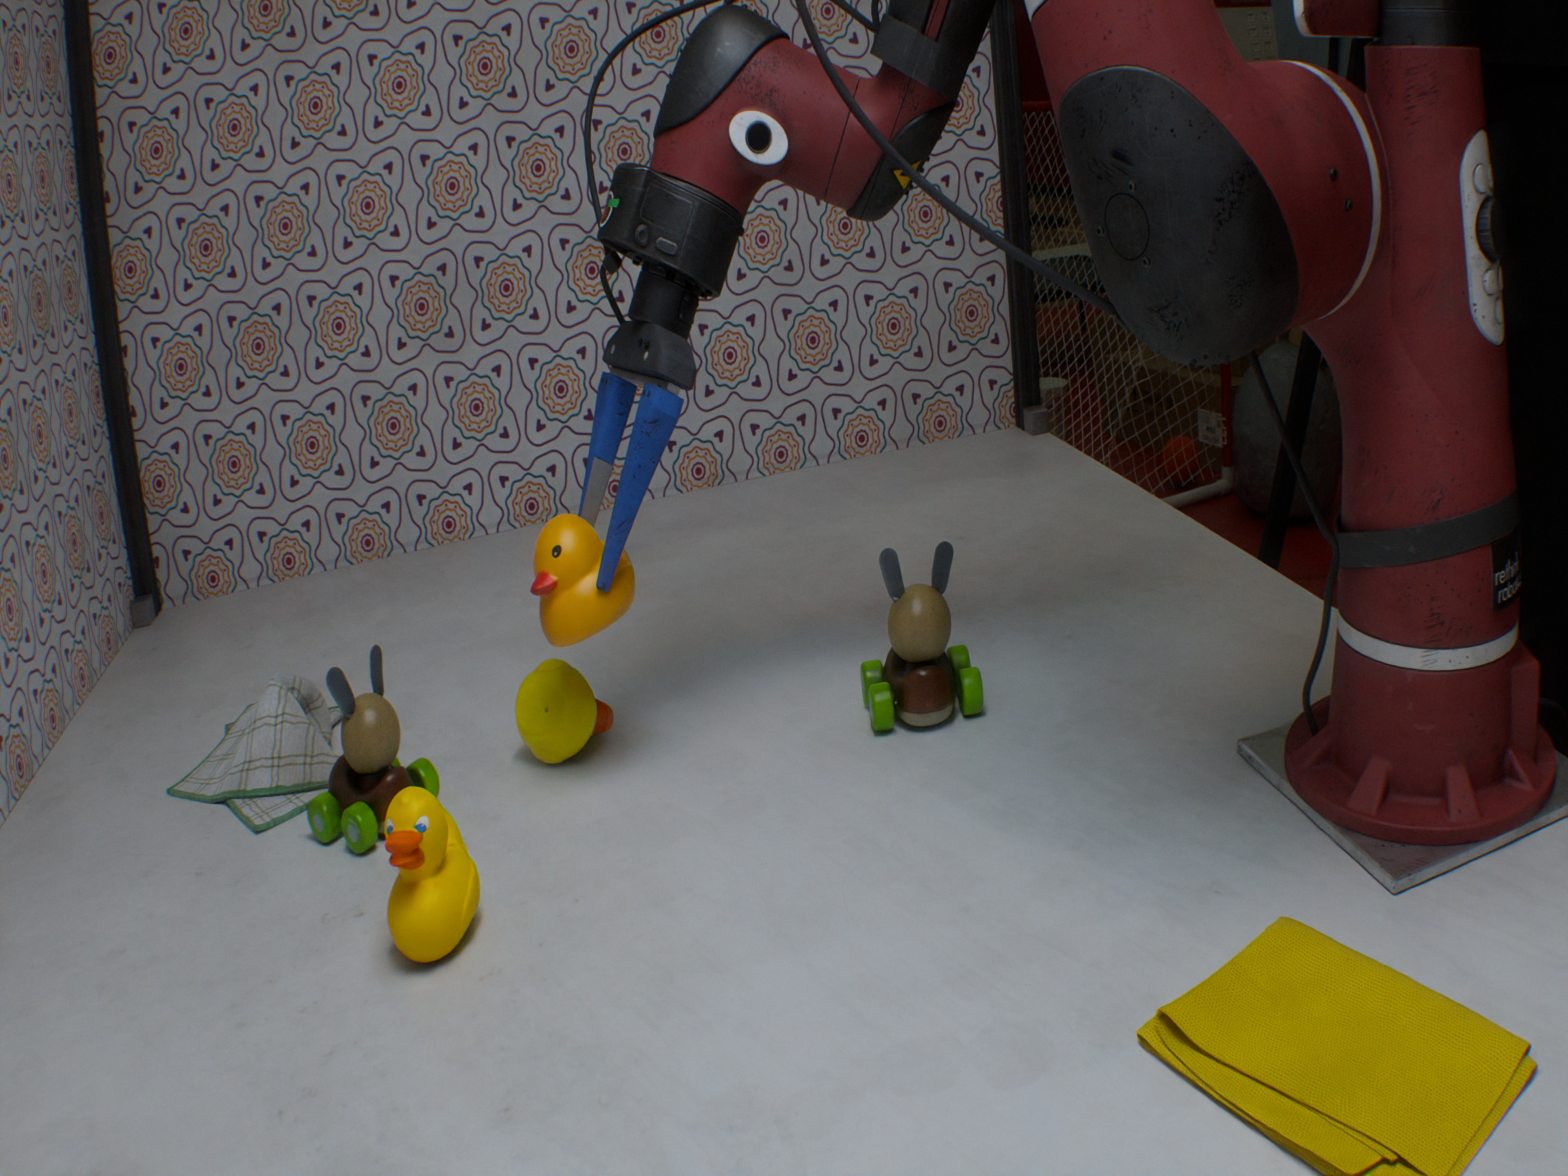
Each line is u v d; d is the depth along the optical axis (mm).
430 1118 678
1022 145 1741
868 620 1267
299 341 1590
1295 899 761
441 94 1572
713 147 963
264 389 1590
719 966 789
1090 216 706
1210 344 696
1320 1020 643
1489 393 746
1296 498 4075
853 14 942
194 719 1243
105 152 1468
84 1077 711
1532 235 2509
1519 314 2588
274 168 1536
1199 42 659
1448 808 769
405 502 1669
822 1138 642
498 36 1575
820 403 1779
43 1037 749
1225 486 4503
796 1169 623
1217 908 769
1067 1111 634
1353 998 651
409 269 1609
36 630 1208
